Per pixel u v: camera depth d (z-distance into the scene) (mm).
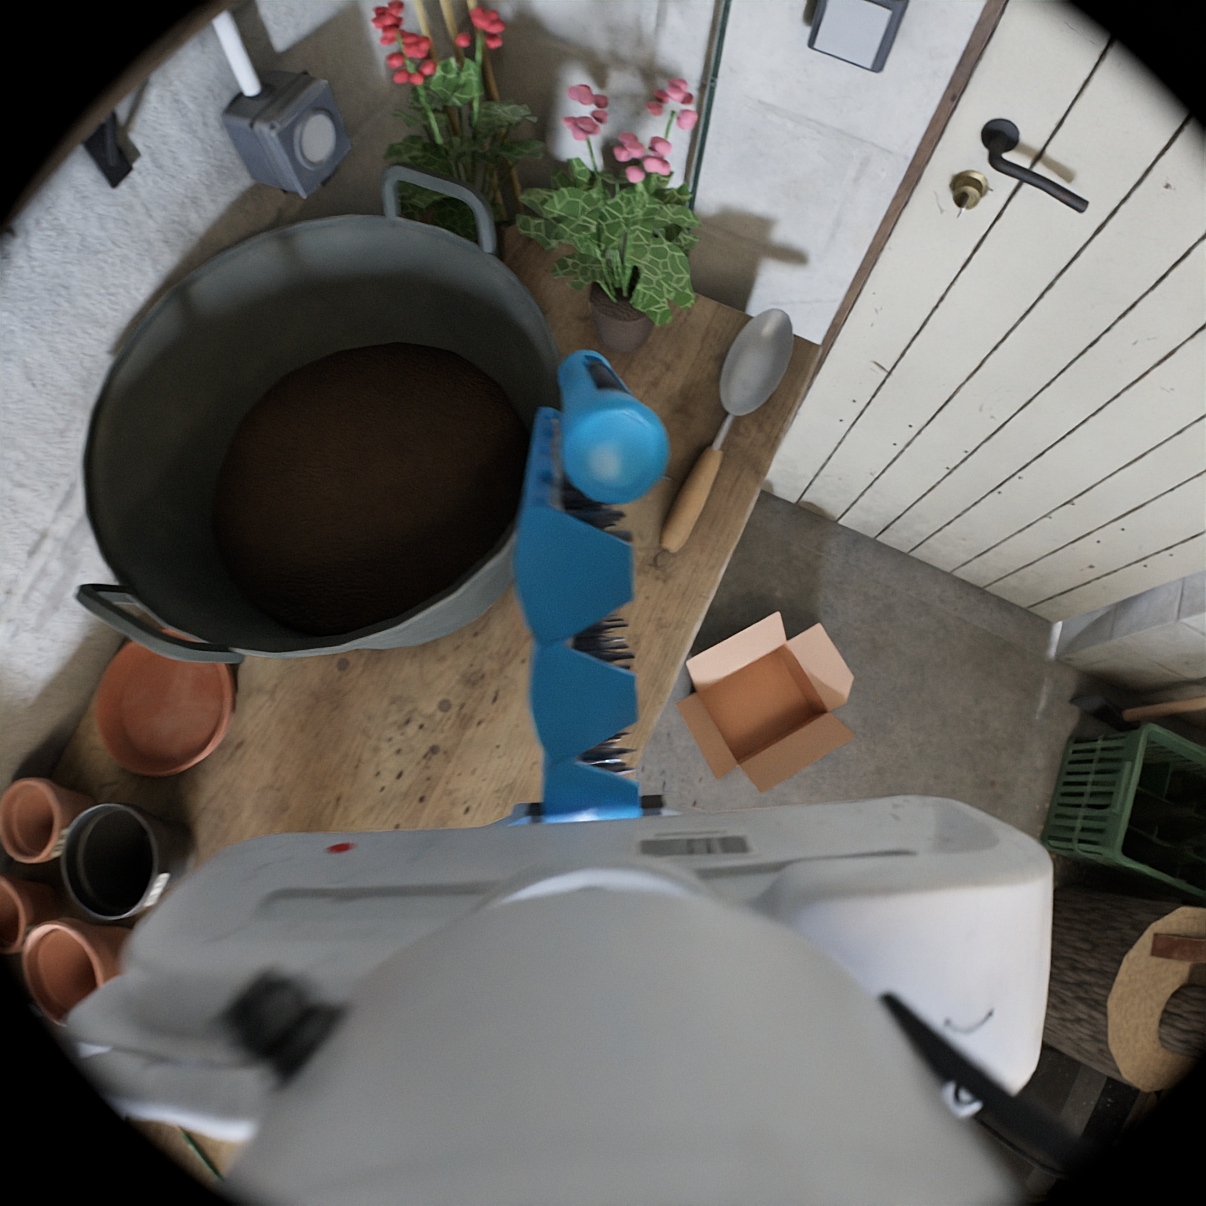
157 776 566
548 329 496
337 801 596
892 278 894
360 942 109
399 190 588
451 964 62
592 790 181
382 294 589
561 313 755
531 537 147
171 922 113
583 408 138
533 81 752
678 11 601
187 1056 92
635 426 140
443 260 538
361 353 633
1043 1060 1268
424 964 65
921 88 572
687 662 1341
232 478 590
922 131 613
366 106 623
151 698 604
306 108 476
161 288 504
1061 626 1576
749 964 62
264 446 599
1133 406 883
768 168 738
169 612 433
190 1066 92
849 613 1560
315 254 540
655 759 1445
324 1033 60
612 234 549
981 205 731
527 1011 51
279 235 520
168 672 612
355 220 525
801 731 1369
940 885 108
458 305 578
